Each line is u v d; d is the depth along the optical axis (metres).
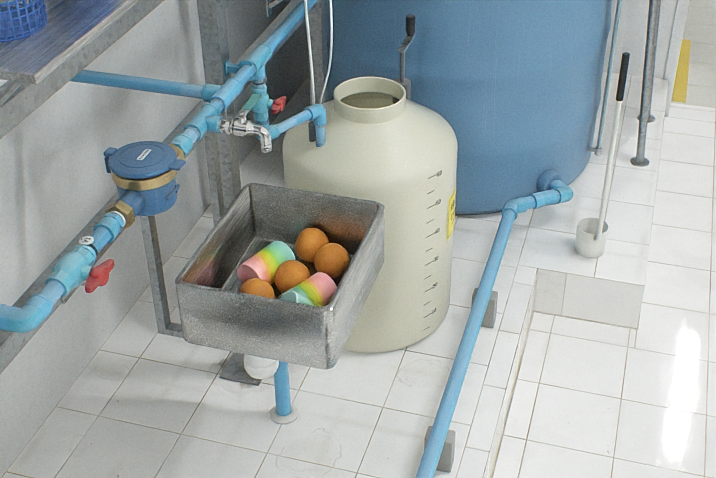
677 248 3.121
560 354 2.730
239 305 1.802
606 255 2.839
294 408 2.347
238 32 3.081
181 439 2.286
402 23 2.677
